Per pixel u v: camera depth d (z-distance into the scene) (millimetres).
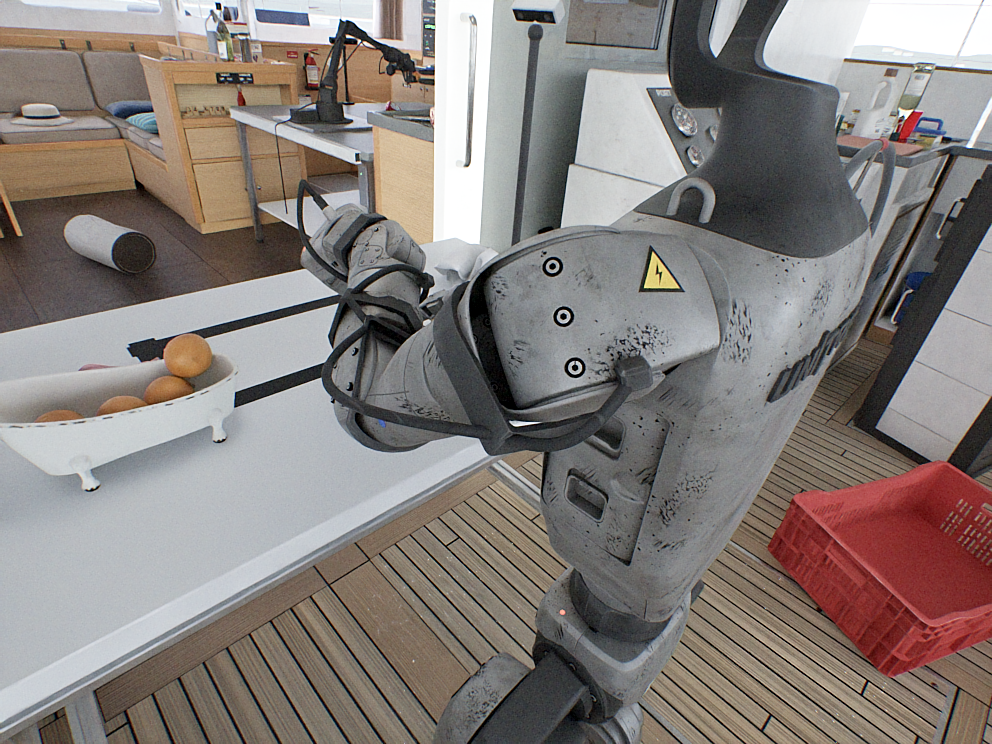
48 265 2826
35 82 3823
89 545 505
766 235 249
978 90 2575
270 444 641
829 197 266
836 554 1545
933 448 1904
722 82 271
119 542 510
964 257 1717
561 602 495
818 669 1266
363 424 352
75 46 3956
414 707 1131
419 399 286
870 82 2853
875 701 1213
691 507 299
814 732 1147
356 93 4760
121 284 2701
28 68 3776
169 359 602
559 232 222
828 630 1355
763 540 1590
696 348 233
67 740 1035
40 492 554
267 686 1144
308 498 574
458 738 482
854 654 1305
